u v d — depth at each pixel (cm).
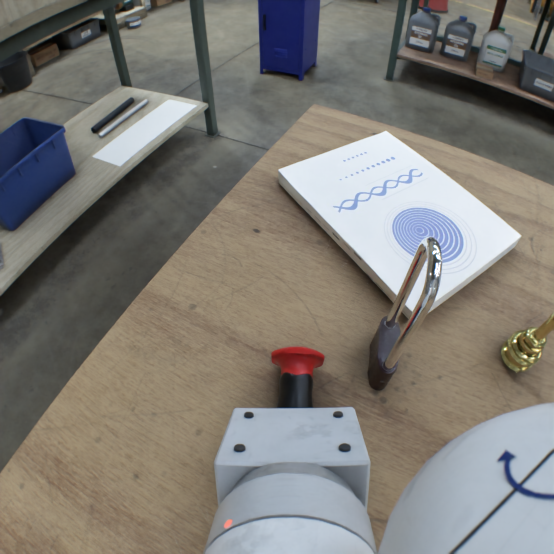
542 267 37.7
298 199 42.4
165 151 183.6
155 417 28.5
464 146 189.3
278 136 190.4
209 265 37.8
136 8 327.5
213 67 246.5
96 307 127.8
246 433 20.0
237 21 314.3
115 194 164.3
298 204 43.1
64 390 29.5
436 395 29.5
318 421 21.2
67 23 92.4
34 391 107.8
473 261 35.7
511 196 44.8
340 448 17.9
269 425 20.9
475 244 37.0
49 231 123.4
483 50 208.0
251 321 33.9
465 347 32.1
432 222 38.8
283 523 12.2
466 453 6.3
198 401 29.4
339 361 31.6
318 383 30.4
